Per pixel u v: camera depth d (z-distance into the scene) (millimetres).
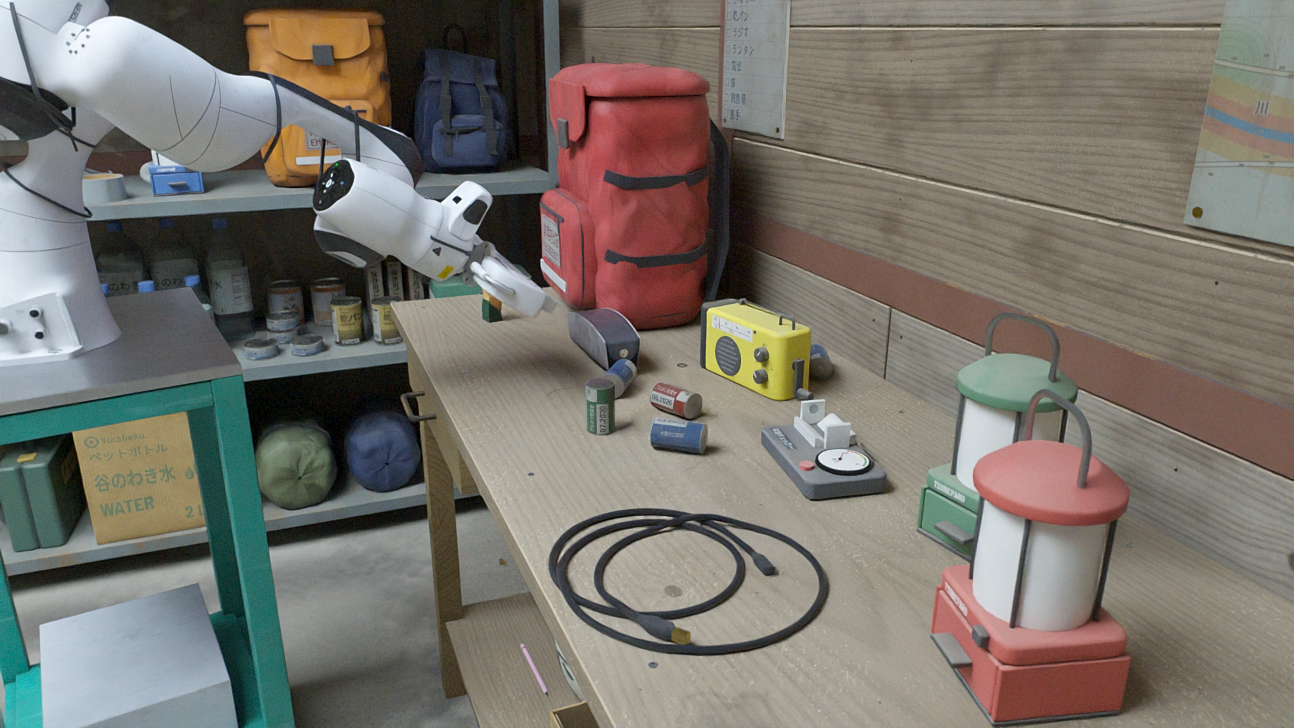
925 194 1184
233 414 1260
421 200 1144
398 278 2543
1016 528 637
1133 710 670
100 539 2239
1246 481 829
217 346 1312
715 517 911
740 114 1597
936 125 1148
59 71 927
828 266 1407
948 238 1153
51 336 1266
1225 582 824
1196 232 843
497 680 1659
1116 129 908
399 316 1585
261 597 1355
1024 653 634
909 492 984
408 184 1218
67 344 1276
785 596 804
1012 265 1059
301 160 2155
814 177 1418
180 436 2236
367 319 2603
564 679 1661
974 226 1108
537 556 865
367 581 2278
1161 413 897
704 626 764
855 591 811
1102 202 934
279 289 2481
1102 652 642
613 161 1400
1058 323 1005
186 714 1421
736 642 744
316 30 2112
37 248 1239
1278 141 759
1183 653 731
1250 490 826
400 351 2349
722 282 1747
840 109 1332
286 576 2299
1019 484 627
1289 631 757
